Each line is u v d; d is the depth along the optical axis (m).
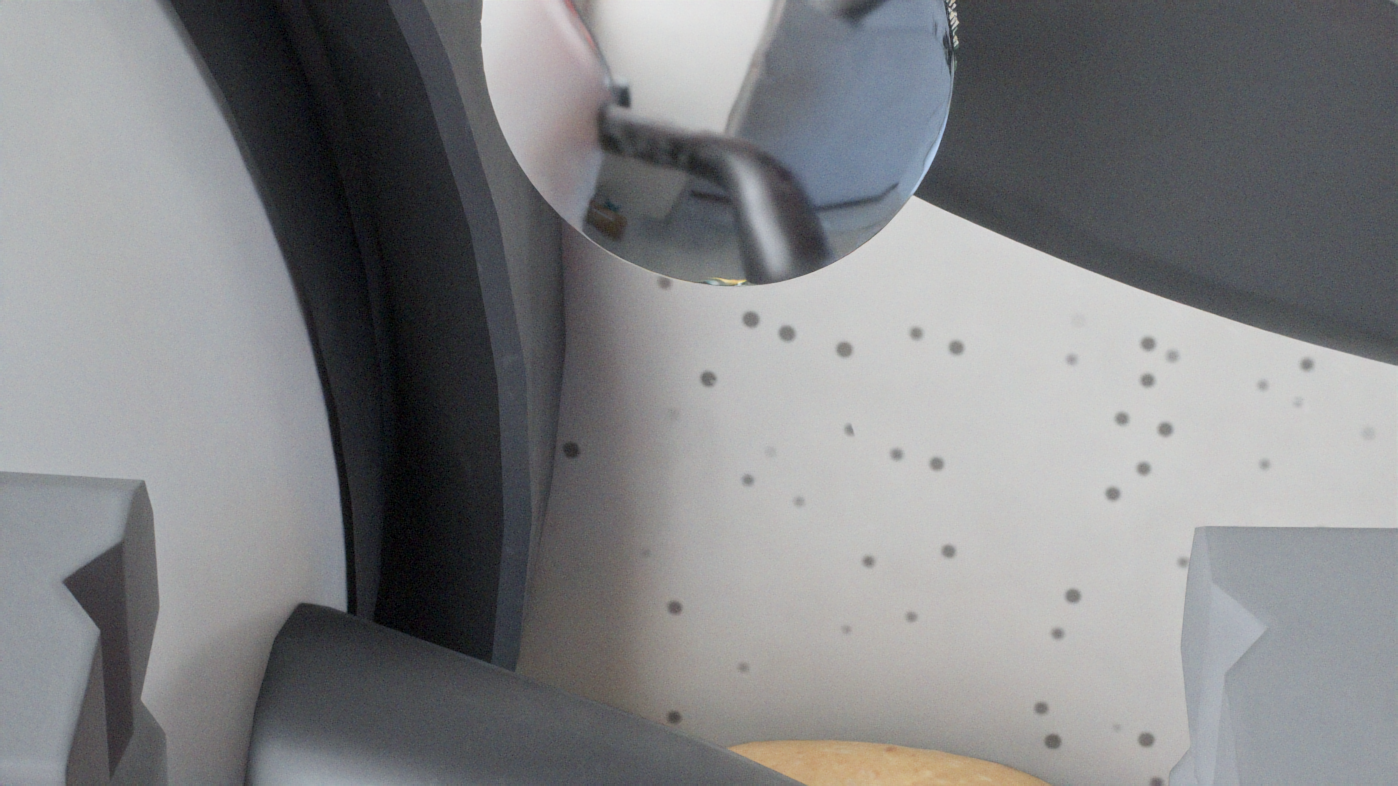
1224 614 0.130
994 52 0.197
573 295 0.323
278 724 0.272
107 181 0.260
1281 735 0.123
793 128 0.181
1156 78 0.197
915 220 0.316
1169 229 0.201
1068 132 0.199
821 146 0.182
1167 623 0.334
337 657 0.275
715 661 0.341
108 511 0.130
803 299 0.321
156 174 0.265
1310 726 0.124
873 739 0.343
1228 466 0.326
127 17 0.268
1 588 0.127
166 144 0.268
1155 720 0.340
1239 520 0.328
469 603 0.312
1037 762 0.343
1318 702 0.125
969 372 0.323
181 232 0.267
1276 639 0.127
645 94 0.181
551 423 0.317
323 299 0.288
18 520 0.130
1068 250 0.203
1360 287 0.202
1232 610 0.129
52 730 0.121
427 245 0.298
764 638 0.339
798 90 0.180
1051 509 0.330
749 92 0.180
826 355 0.324
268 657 0.275
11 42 0.255
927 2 0.179
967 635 0.337
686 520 0.333
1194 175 0.200
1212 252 0.202
